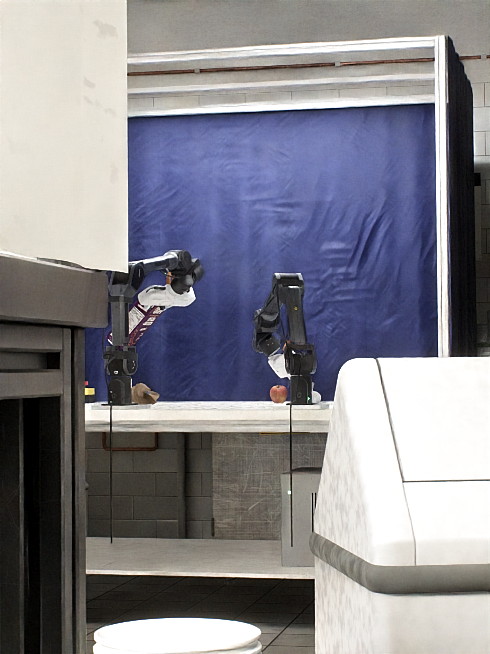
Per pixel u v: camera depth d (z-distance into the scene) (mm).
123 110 795
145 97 6435
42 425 761
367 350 5319
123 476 6408
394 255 5305
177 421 4487
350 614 1722
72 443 781
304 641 4608
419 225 5283
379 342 5314
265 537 5751
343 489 1757
